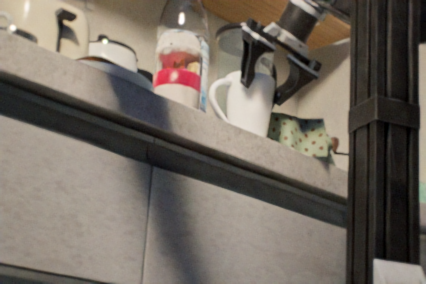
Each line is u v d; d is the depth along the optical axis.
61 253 0.977
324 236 1.354
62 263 0.976
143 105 1.078
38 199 0.964
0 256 0.918
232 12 2.058
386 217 0.874
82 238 1.002
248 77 1.264
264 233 1.247
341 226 1.399
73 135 1.026
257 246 1.231
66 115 1.029
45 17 1.280
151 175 1.100
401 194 0.879
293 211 1.307
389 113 0.894
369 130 0.906
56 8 1.300
